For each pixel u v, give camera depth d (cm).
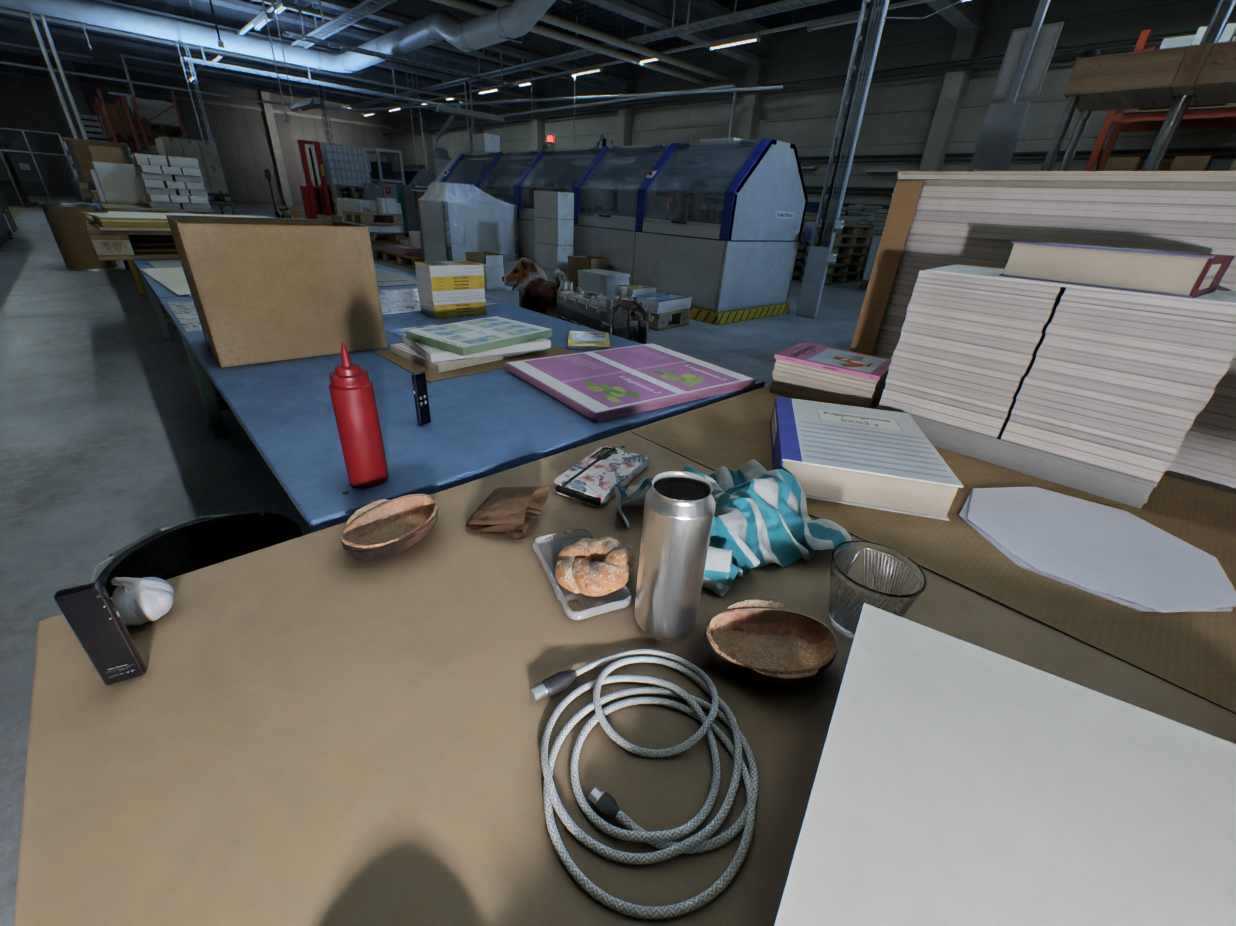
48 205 515.2
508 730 42.3
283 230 118.1
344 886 32.2
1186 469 99.5
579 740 41.2
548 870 33.6
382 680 46.0
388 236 800.5
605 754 40.9
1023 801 32.2
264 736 40.7
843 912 26.5
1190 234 91.1
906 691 39.2
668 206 492.7
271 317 123.0
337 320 132.5
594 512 73.0
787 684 48.0
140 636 48.9
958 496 83.2
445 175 769.7
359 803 36.6
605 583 55.6
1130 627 57.4
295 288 123.9
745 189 434.7
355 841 34.5
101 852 33.1
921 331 97.7
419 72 1591.2
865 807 31.3
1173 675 51.4
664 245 495.6
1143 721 38.0
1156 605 60.2
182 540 110.6
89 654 42.1
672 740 42.3
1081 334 81.7
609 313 192.9
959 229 115.1
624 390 115.3
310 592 55.4
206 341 139.6
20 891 31.1
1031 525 75.0
